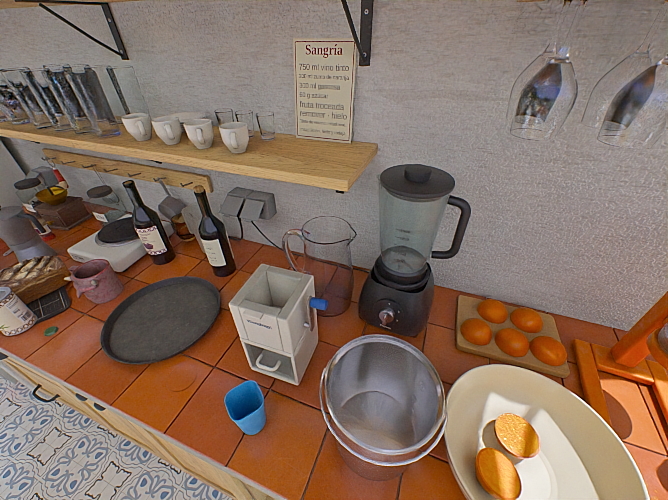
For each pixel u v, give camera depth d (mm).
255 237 1087
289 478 523
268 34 666
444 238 801
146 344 745
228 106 811
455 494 502
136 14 754
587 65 506
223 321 803
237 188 965
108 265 848
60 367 703
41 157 1187
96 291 834
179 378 676
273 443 568
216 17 686
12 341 764
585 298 752
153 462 1327
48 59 954
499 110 589
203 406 625
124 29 791
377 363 580
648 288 682
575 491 483
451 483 514
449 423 542
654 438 563
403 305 700
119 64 863
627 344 634
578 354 686
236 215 902
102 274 826
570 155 589
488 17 517
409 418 595
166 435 583
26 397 1571
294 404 625
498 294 842
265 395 643
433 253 672
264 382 665
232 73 751
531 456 506
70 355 728
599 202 618
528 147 608
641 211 600
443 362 696
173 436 580
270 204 926
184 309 835
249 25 669
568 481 496
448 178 587
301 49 655
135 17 760
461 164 675
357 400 625
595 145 565
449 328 775
